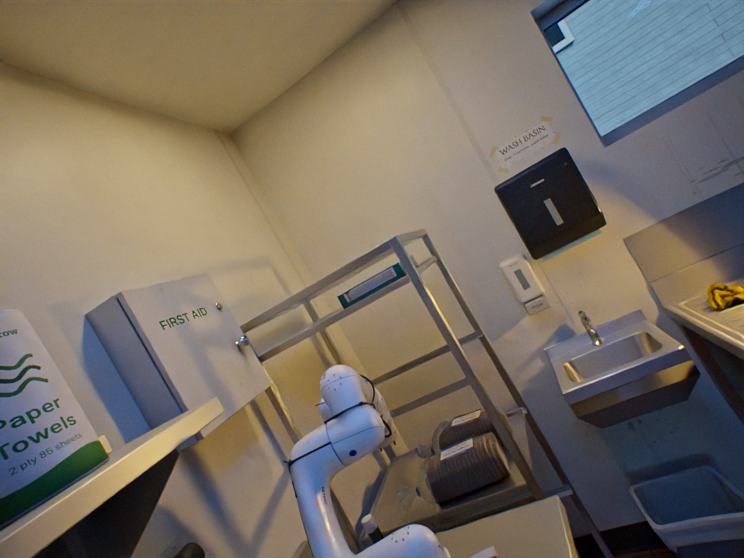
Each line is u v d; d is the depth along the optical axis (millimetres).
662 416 1754
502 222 1797
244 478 1147
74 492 544
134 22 1218
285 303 1233
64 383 688
